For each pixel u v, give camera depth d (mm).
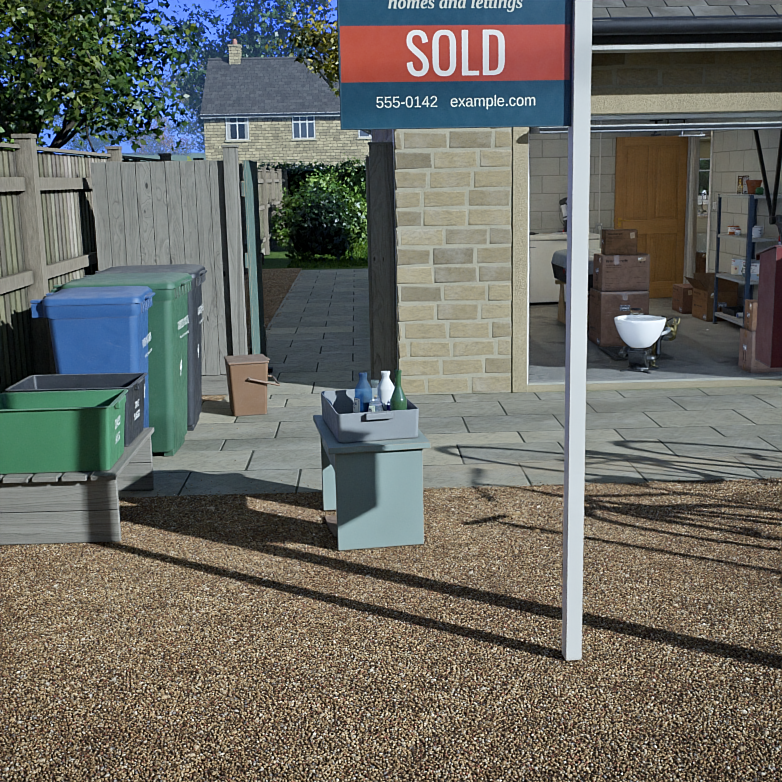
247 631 3772
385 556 4505
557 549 4542
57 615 3949
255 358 7285
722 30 6929
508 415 7102
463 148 7484
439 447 6288
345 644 3657
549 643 3641
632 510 5049
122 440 4970
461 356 7780
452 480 5601
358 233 24254
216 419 7154
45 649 3665
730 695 3241
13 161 6314
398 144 7460
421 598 4054
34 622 3891
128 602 4064
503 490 5411
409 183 7517
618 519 4933
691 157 13271
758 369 8396
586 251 3226
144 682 3417
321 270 18802
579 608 3456
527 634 3705
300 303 13807
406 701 3244
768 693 3247
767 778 2805
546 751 2949
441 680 3389
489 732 3066
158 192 7670
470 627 3770
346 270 18686
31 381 5387
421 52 3081
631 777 2810
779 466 5737
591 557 4450
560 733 3047
